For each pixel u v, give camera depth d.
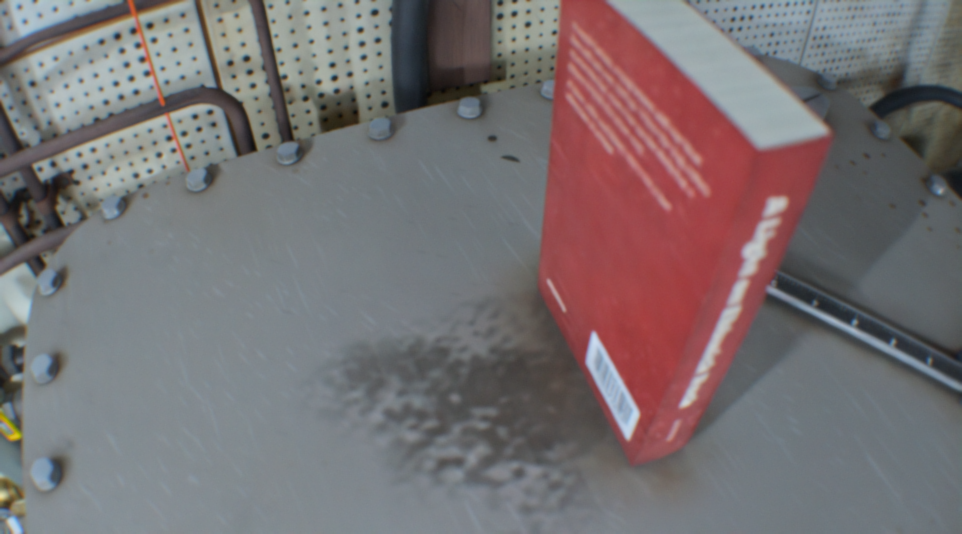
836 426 0.287
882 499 0.259
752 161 0.150
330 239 0.370
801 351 0.316
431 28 0.499
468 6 0.496
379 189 0.396
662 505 0.267
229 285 0.349
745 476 0.274
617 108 0.210
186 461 0.281
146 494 0.268
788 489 0.268
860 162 0.416
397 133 0.431
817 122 0.155
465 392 0.306
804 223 0.376
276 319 0.334
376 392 0.307
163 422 0.294
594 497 0.271
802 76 0.486
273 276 0.353
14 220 0.448
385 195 0.393
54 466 0.271
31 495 0.262
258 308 0.339
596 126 0.228
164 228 0.379
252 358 0.319
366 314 0.336
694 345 0.209
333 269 0.356
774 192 0.161
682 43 0.178
